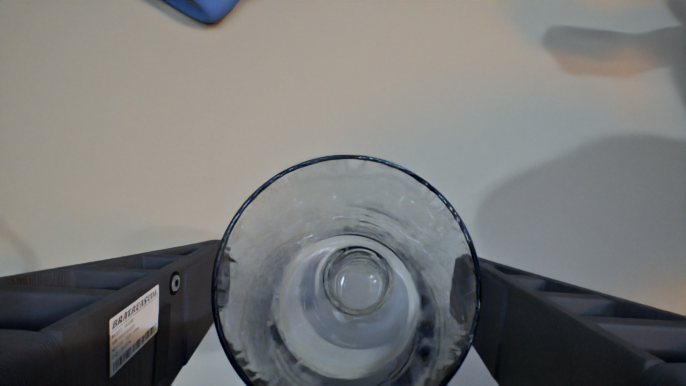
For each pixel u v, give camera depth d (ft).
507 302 0.285
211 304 0.334
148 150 0.869
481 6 0.963
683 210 0.800
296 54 0.935
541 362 0.237
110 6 0.990
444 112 0.879
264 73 0.921
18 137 0.886
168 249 0.318
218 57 0.937
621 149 0.843
